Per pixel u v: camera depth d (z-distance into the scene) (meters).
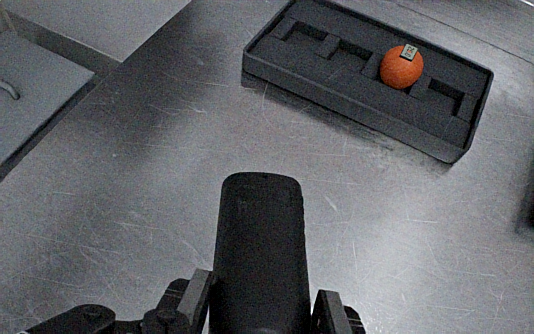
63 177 0.394
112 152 0.413
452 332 0.350
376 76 0.485
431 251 0.387
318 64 0.466
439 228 0.400
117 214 0.381
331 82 0.454
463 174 0.434
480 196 0.422
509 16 0.501
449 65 0.485
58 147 0.410
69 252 0.358
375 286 0.367
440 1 0.533
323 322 0.137
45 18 1.230
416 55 0.435
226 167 0.415
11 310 0.327
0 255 0.350
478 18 0.525
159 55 0.483
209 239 0.377
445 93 0.481
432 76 0.473
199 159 0.417
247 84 0.471
